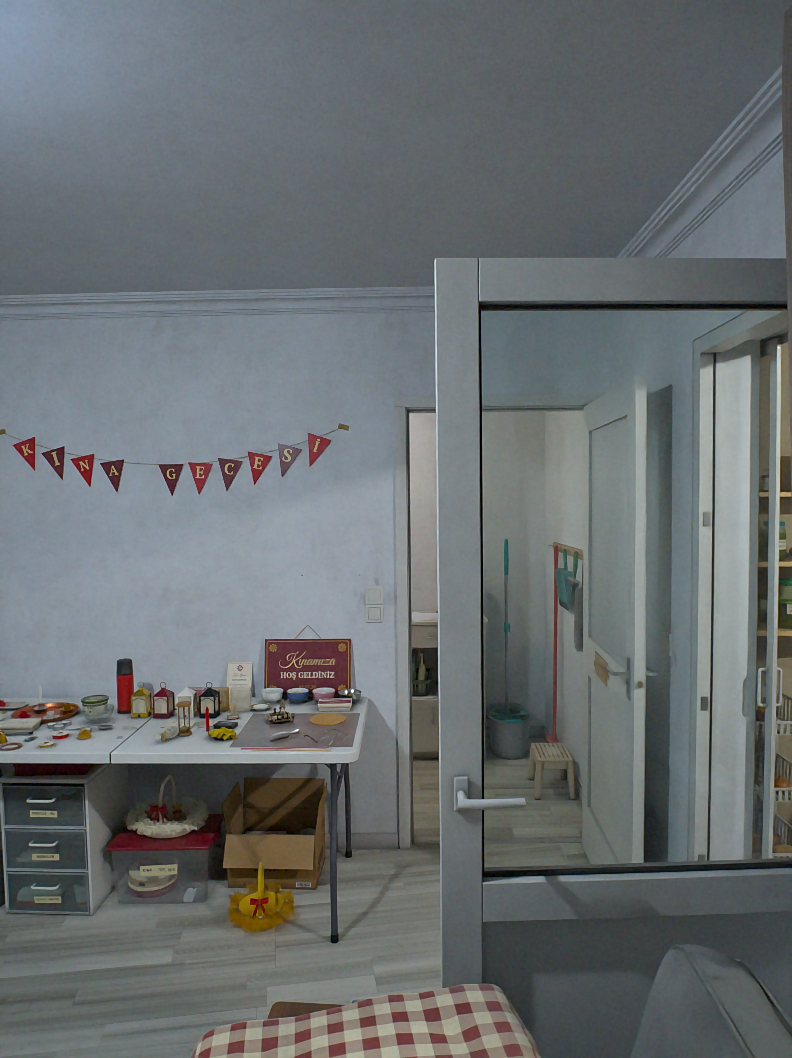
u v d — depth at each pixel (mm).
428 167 1997
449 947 1446
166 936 2676
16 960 2529
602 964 1483
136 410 3277
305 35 1414
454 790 1422
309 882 2997
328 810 3354
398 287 3128
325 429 3268
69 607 3326
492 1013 1090
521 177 2065
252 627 3317
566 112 1713
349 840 3267
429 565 4865
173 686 3337
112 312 3239
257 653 3323
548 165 1990
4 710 3105
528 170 2020
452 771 1428
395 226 2431
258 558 3301
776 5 1329
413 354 3246
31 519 3309
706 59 1500
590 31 1409
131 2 1307
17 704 3178
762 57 1492
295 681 3277
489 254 2721
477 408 1394
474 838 1436
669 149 1899
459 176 2055
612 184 2114
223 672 3330
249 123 1748
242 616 3316
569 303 1408
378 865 3196
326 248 2637
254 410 3269
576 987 1484
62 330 3264
